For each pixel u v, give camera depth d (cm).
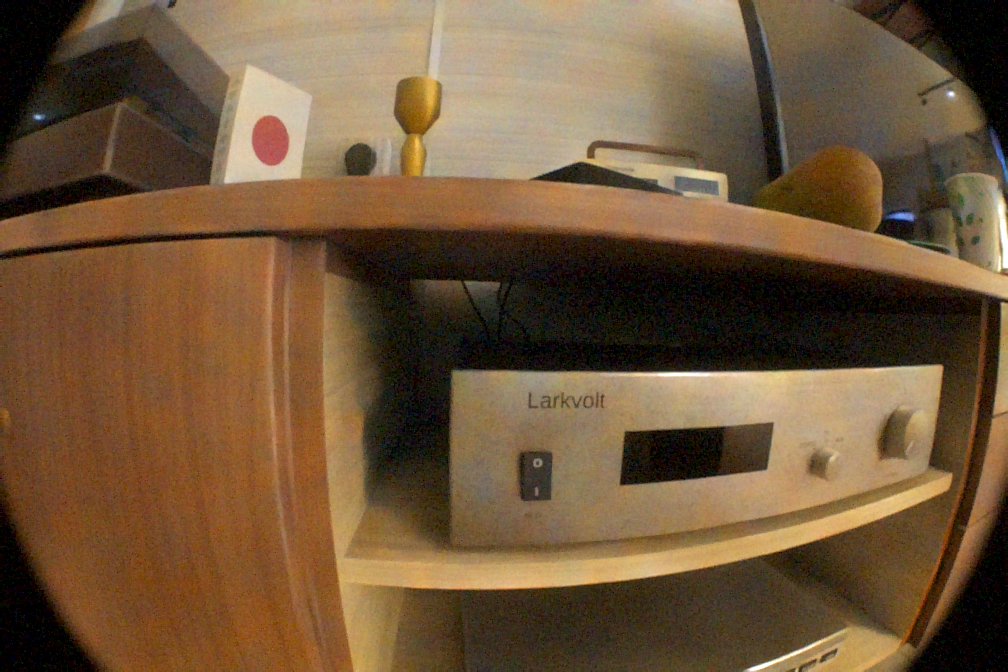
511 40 61.2
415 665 36.6
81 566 18.7
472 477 24.2
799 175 28.7
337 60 59.0
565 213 20.5
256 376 19.6
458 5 60.2
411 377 62.1
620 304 64.1
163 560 19.4
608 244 22.8
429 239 23.2
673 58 63.5
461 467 24.1
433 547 25.9
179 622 19.5
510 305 62.8
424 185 19.9
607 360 33.1
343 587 23.0
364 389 32.1
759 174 65.5
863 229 26.1
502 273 43.6
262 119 24.7
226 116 22.9
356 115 59.8
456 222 20.1
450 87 60.8
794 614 33.5
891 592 32.5
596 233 20.7
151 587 19.3
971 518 25.6
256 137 24.5
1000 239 50.5
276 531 20.0
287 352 21.6
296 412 21.7
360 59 59.3
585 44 62.2
